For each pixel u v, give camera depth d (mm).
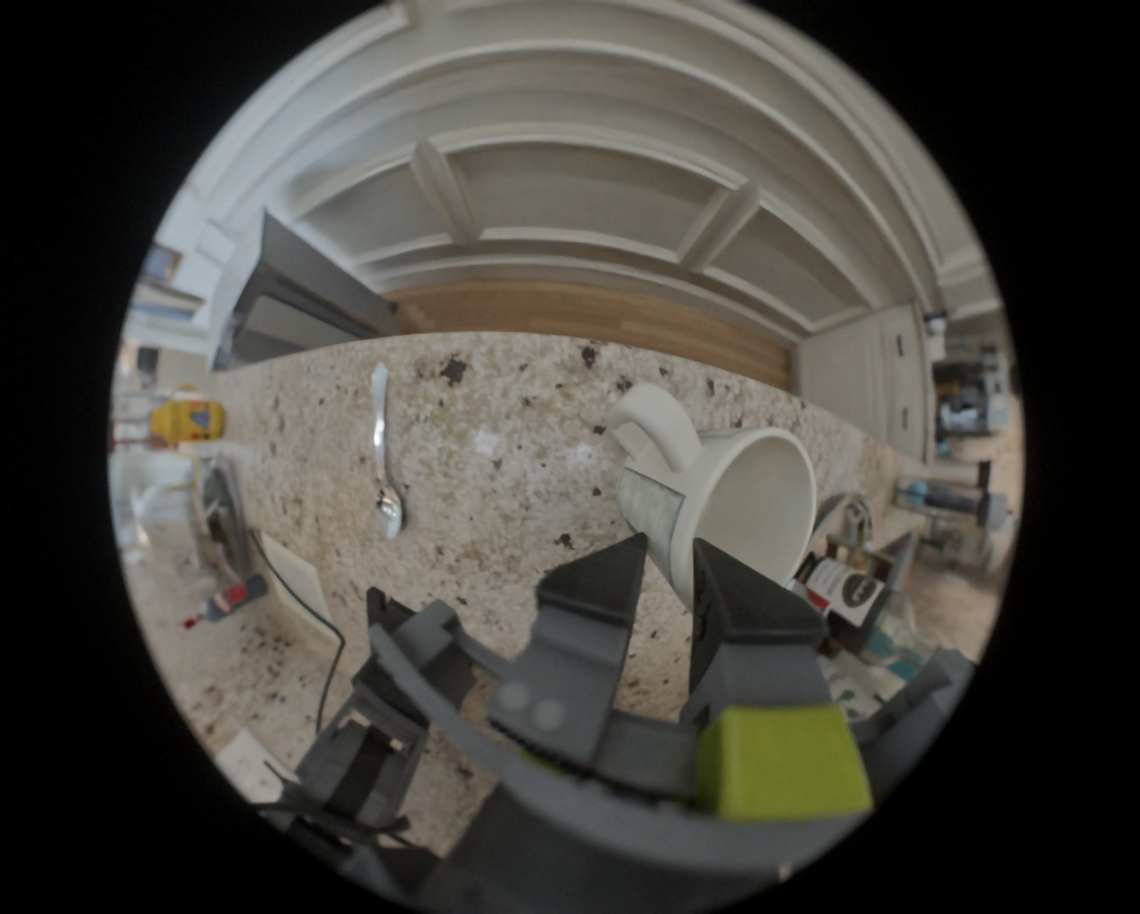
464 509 148
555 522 150
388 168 281
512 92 171
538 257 842
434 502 147
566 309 1022
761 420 151
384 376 137
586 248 772
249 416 130
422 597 152
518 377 143
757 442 78
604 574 57
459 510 148
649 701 170
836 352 662
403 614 143
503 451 146
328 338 452
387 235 575
